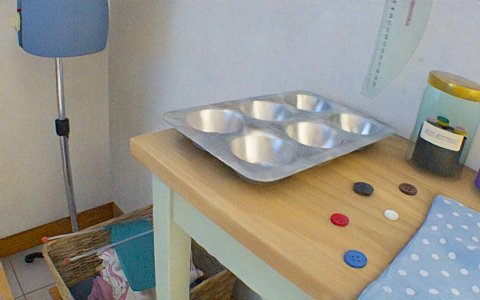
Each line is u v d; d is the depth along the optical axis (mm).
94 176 1378
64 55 737
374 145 494
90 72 1203
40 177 1206
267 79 722
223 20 772
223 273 778
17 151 1107
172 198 435
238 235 315
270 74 713
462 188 409
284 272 283
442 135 399
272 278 336
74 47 739
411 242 295
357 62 573
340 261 277
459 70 455
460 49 446
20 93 1045
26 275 1133
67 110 1195
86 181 1359
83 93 1215
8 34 943
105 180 1423
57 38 712
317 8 600
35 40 722
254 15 706
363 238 306
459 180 428
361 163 438
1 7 896
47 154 1197
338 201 356
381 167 435
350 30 567
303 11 622
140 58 1062
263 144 407
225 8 759
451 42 453
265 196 350
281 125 440
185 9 857
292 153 387
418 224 332
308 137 460
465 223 329
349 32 569
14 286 1077
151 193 1201
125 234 797
